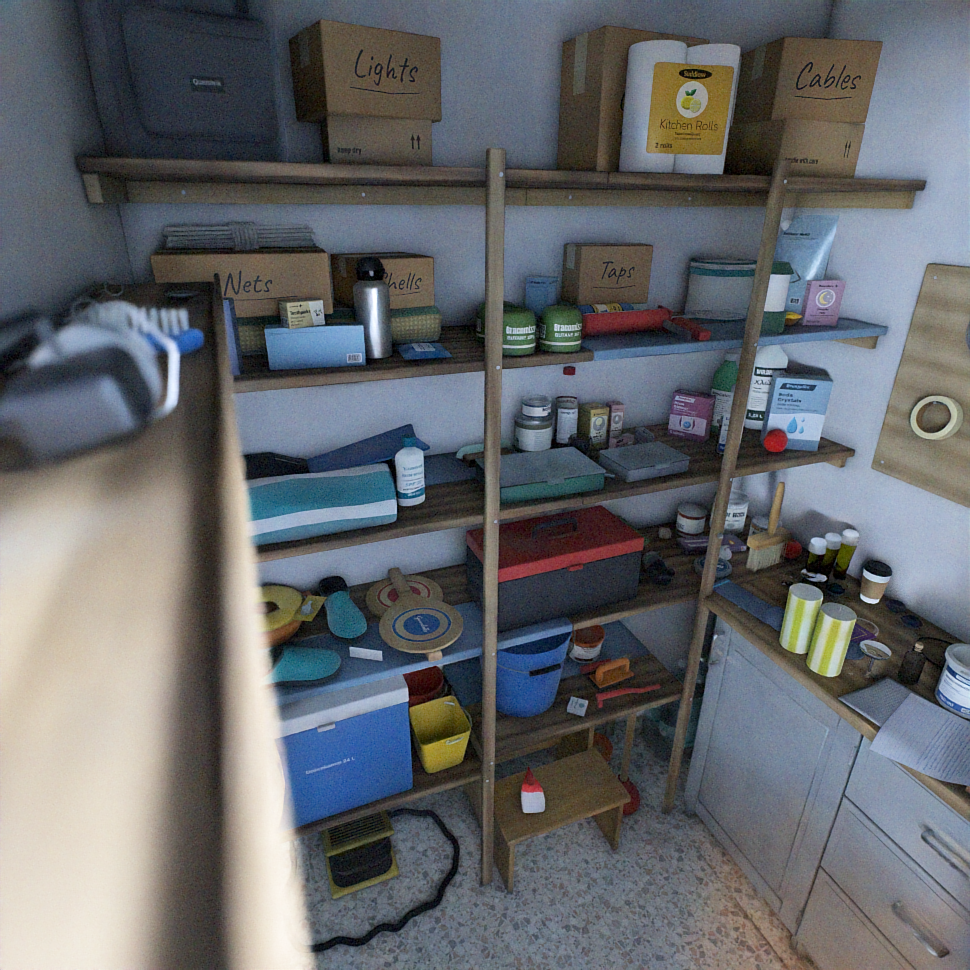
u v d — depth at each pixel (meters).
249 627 0.163
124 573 0.209
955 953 1.234
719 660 1.775
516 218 1.541
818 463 1.883
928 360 1.525
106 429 0.258
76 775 0.135
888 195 1.551
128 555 0.219
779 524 1.940
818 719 1.480
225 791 0.133
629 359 1.821
